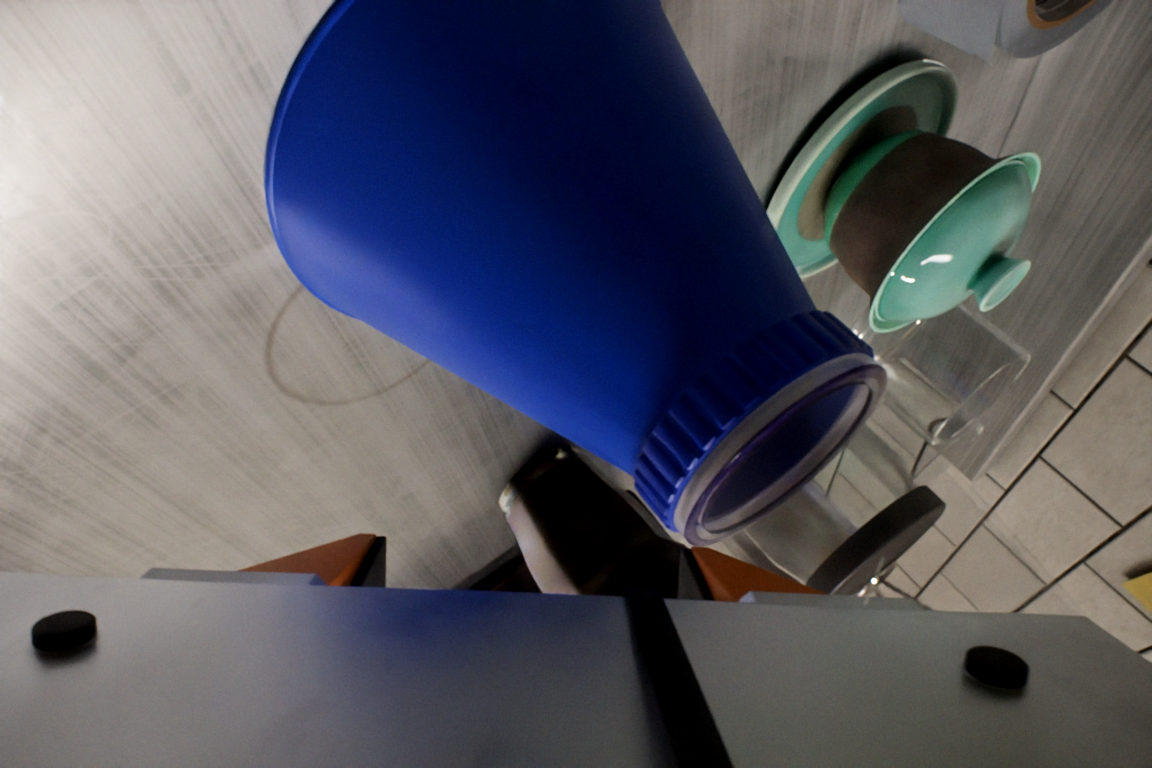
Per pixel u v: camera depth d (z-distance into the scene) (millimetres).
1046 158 469
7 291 198
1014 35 305
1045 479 673
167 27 177
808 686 82
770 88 319
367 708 75
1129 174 431
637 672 83
